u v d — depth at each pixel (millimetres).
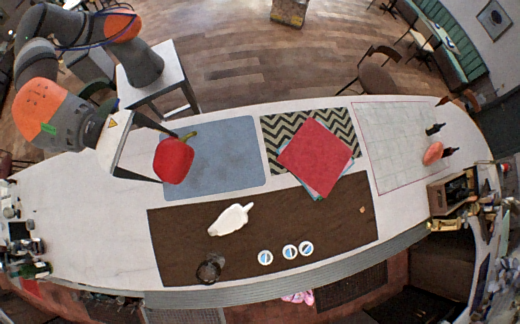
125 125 294
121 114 290
